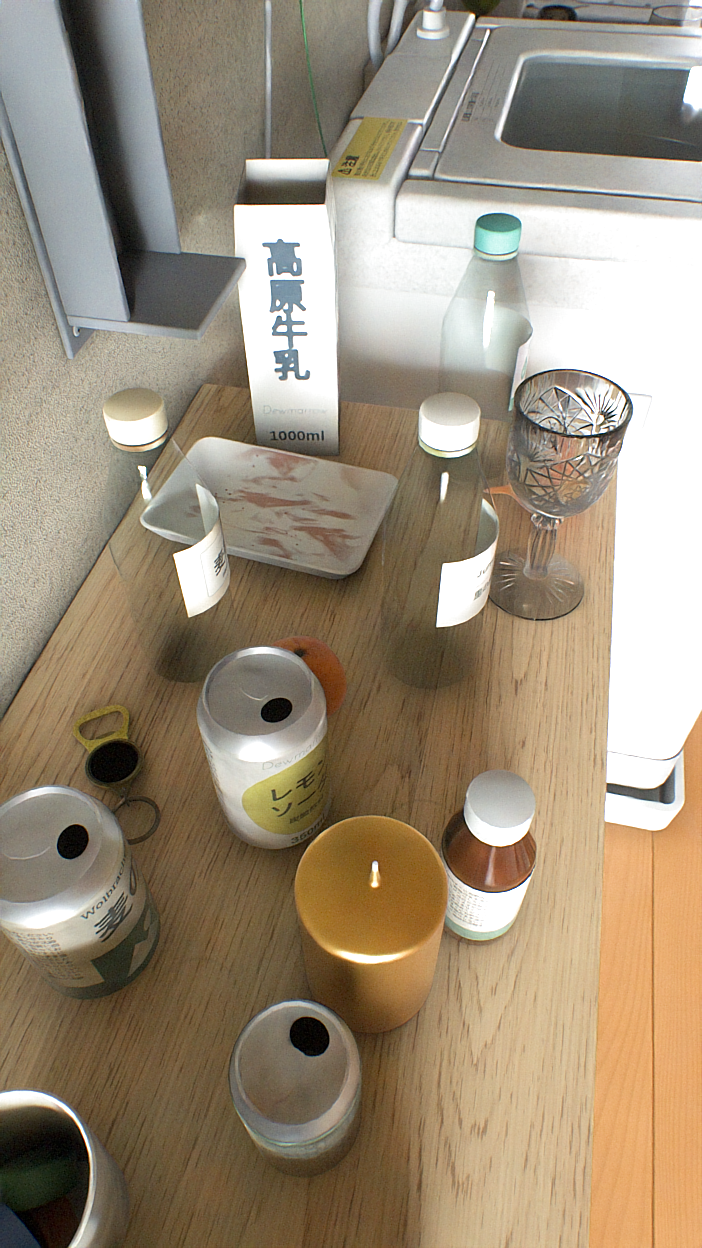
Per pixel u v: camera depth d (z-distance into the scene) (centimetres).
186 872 48.6
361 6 115.7
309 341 65.0
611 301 76.6
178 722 55.4
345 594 62.6
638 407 83.6
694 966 122.2
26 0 41.3
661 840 135.1
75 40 50.8
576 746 53.7
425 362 86.0
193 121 70.0
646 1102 110.9
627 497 92.8
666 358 79.8
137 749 53.3
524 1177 38.7
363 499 68.8
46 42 42.5
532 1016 43.2
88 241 50.3
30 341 52.4
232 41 75.1
